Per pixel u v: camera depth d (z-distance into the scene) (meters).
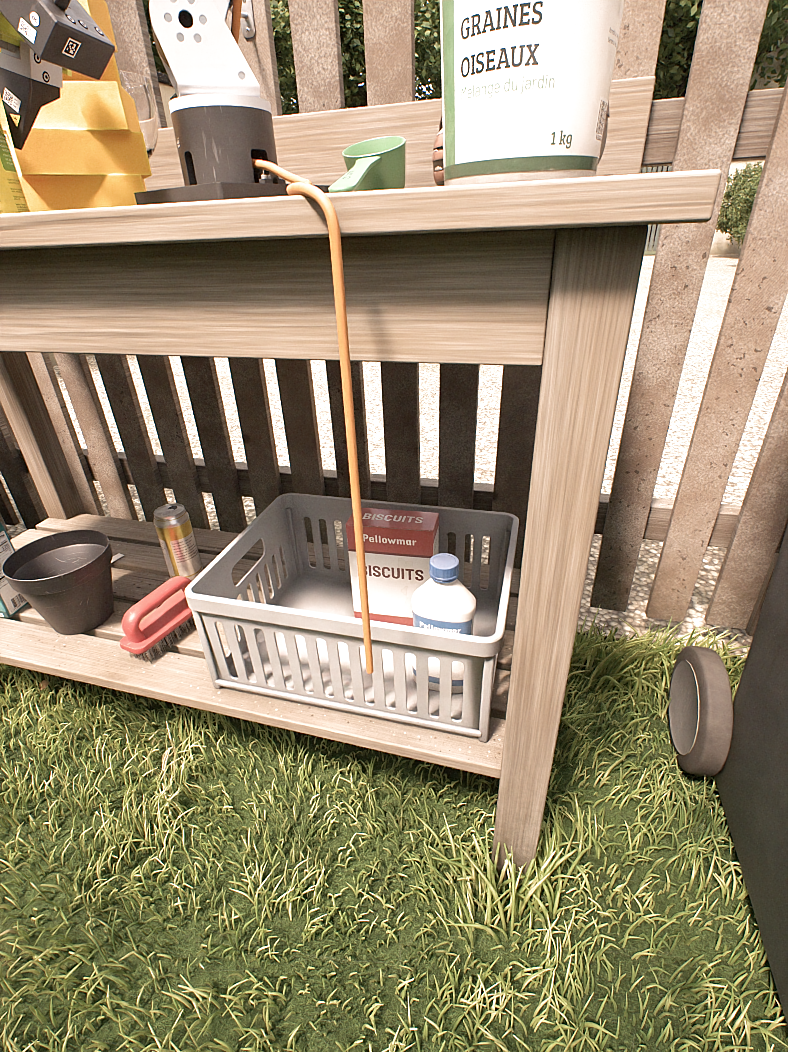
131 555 1.068
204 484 1.298
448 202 0.329
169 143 0.808
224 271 0.420
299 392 1.078
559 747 0.912
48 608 0.811
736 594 1.025
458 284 0.376
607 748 0.879
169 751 0.864
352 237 0.381
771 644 0.652
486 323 0.383
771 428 0.867
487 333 0.386
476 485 1.116
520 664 0.527
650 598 1.084
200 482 1.298
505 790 0.630
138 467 1.304
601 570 1.082
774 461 0.890
